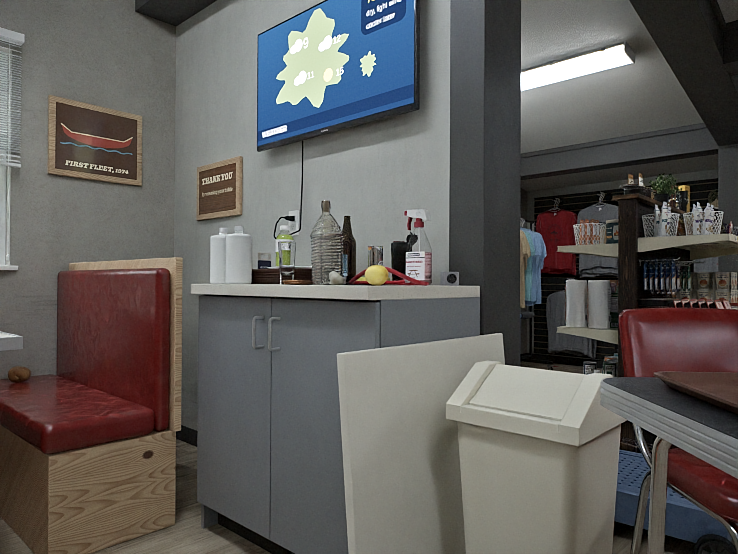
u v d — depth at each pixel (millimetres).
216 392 1960
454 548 1543
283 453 1697
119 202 3034
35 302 2729
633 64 3641
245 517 1831
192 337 3115
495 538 1327
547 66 3732
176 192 3258
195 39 3126
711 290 3470
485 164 1828
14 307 2662
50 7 2780
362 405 1329
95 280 2431
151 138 3168
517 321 1992
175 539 1962
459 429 1390
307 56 2348
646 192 3038
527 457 1261
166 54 3236
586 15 3189
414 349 1497
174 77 3273
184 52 3210
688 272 3357
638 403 861
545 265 6242
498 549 1323
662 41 3030
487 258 1837
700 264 5122
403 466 1417
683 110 4191
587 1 3066
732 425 692
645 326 1615
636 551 1591
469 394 1399
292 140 2413
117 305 2270
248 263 1905
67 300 2664
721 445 657
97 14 2949
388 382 1406
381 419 1373
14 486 2014
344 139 2289
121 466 1932
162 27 3218
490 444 1326
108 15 2991
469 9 1867
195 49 3124
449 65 1932
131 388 2172
